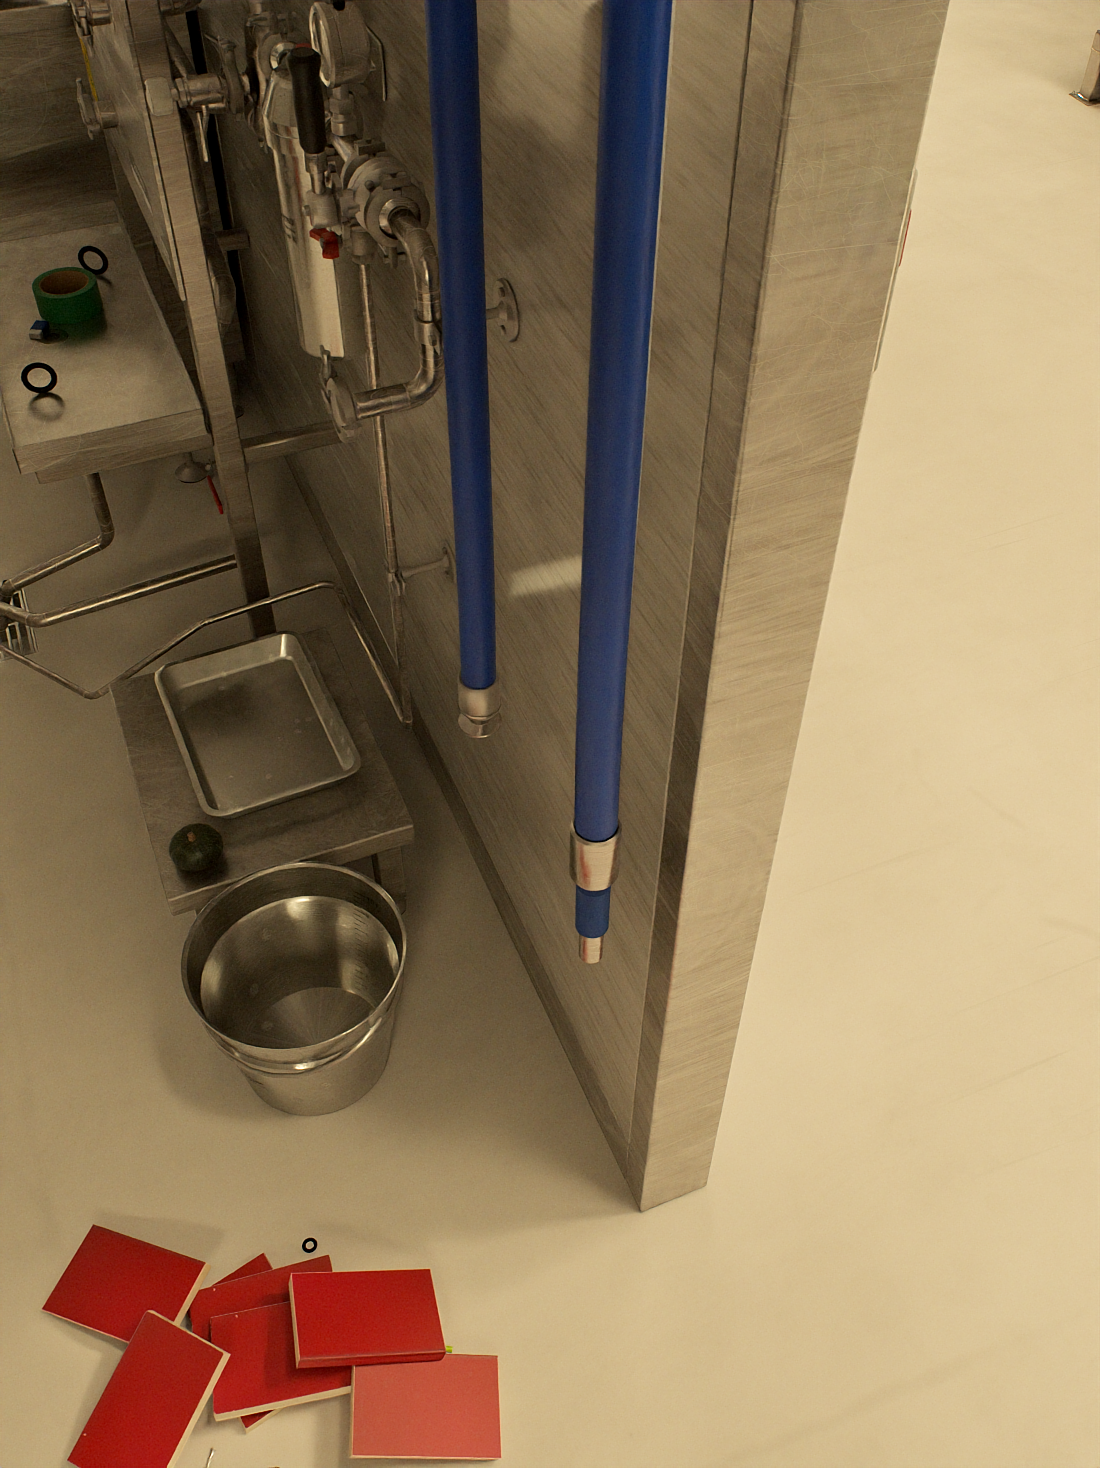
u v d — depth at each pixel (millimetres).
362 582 2493
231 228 2785
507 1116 1919
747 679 1117
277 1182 1848
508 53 1134
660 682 1208
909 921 2156
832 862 2234
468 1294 1749
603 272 849
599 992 1709
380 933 1920
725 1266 1778
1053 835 2279
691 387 985
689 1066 1574
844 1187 1854
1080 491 2929
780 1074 1969
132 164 2024
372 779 2053
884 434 3064
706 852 1273
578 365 1182
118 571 2709
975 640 2603
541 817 1739
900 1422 1651
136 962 2085
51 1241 1789
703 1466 1615
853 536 2814
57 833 2255
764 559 1025
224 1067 1965
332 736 2102
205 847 1904
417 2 1314
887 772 2370
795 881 2206
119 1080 1949
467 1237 1800
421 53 1345
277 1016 2022
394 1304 1684
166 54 1692
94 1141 1885
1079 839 2273
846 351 914
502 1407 1657
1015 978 2086
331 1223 1811
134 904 2159
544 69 1074
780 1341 1714
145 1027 2009
